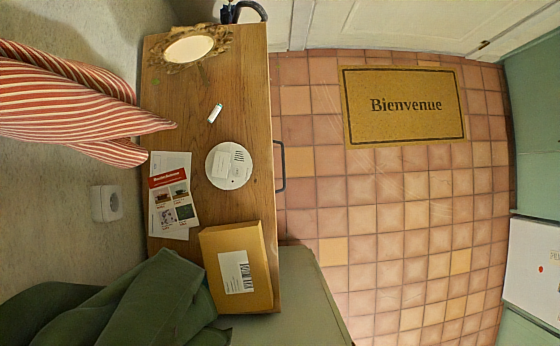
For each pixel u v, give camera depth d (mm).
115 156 526
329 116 1632
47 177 414
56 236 425
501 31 1192
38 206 385
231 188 746
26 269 334
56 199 436
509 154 1632
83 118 292
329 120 1632
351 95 1626
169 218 770
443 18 1167
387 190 1632
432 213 1632
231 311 687
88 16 507
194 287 524
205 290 552
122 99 489
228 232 687
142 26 798
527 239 1391
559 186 1145
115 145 513
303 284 1038
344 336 656
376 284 1632
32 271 348
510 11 973
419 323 1632
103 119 331
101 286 531
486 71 1632
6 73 173
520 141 1478
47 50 393
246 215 772
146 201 772
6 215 308
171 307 437
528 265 1355
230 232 687
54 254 412
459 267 1632
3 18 270
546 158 1248
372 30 1373
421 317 1632
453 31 1289
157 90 772
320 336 665
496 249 1632
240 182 746
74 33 468
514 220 1533
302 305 859
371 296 1632
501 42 1293
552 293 1101
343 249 1632
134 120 400
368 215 1632
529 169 1406
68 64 298
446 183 1632
